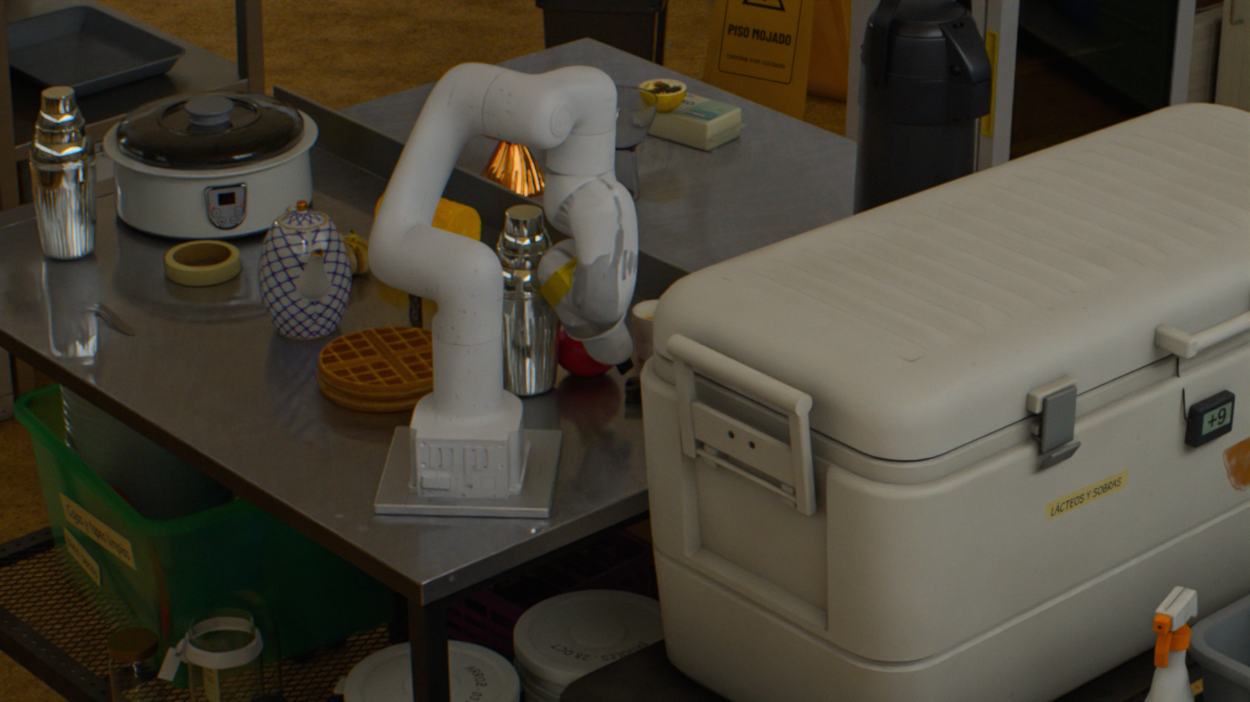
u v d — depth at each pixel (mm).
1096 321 3281
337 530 3337
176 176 3934
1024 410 3207
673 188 4272
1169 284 3374
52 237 3897
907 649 3215
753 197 4262
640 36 6434
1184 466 3471
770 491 3236
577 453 3541
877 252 3377
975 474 3163
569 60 4708
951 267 3341
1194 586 3607
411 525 3360
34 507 5137
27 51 5661
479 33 7400
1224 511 3591
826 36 7021
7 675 4654
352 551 3322
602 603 3837
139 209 3989
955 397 3119
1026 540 3285
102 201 4107
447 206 3956
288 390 3632
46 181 3853
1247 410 3527
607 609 3824
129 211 4005
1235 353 3467
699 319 3232
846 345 3159
